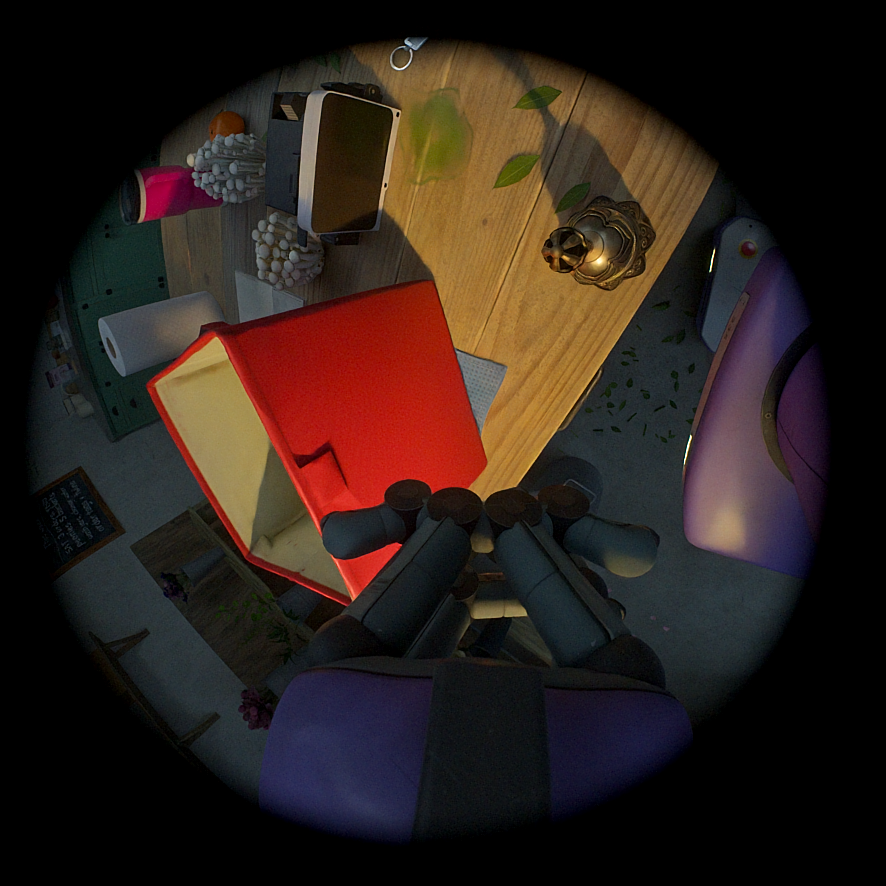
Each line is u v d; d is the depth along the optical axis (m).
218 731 1.639
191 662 1.840
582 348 0.381
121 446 2.684
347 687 0.060
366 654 0.071
